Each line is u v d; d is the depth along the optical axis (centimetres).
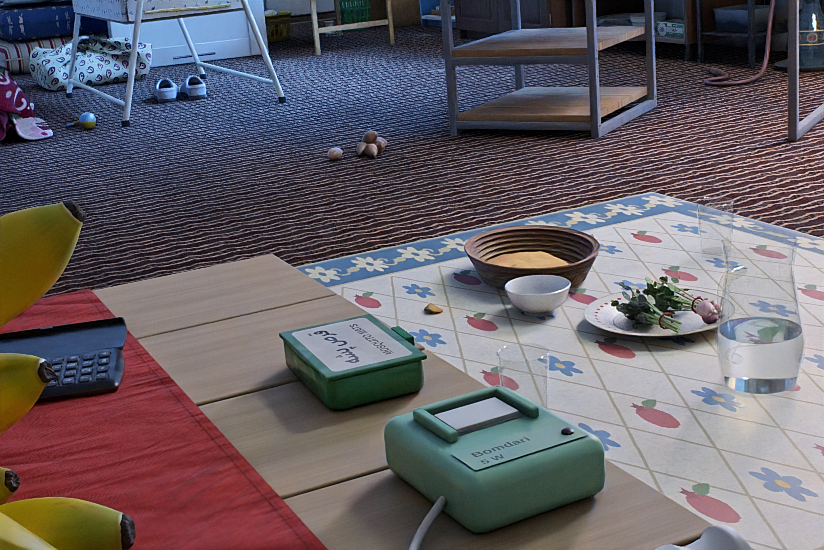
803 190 278.5
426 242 263.0
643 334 193.1
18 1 641.0
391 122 410.2
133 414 72.2
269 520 58.2
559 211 278.6
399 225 279.2
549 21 551.7
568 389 179.7
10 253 47.2
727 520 139.5
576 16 548.1
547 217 274.5
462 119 375.9
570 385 181.1
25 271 47.5
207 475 63.5
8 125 433.9
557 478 56.1
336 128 408.2
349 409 70.6
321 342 74.8
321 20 803.8
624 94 384.8
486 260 240.9
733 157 316.7
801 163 303.9
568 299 218.8
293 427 68.8
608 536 54.4
